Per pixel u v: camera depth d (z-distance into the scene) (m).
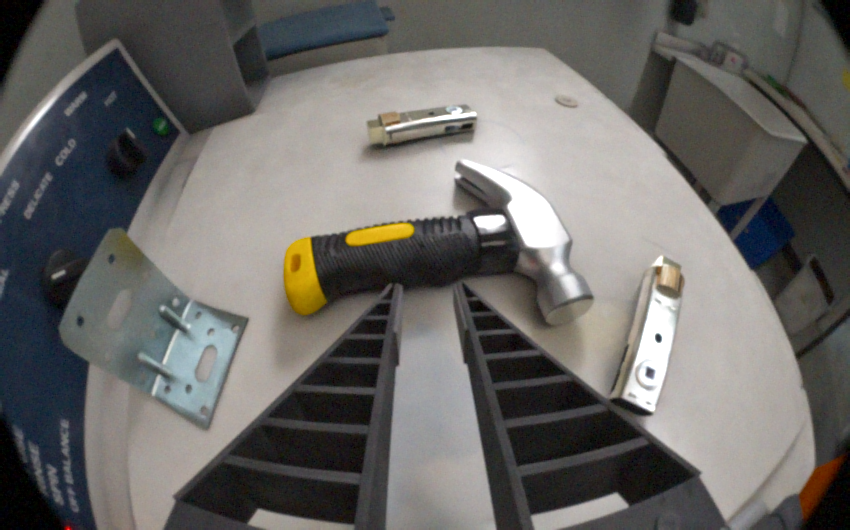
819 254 0.932
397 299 0.107
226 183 0.226
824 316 0.867
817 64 0.538
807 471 0.064
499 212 0.165
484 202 0.204
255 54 0.367
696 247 0.179
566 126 0.262
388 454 0.061
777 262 1.240
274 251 0.183
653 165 0.233
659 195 0.210
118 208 0.195
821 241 0.907
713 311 0.149
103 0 0.129
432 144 0.243
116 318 0.170
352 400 0.062
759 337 0.133
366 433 0.051
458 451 0.119
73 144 0.139
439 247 0.150
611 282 0.166
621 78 0.941
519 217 0.164
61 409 0.084
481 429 0.066
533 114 0.273
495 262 0.157
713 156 0.744
